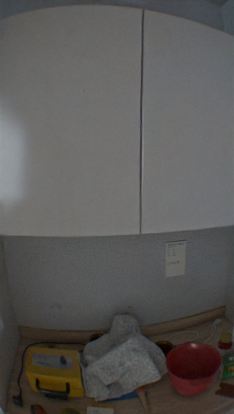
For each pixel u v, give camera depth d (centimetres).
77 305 96.2
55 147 61.1
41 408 42.4
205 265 115.5
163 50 69.6
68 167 62.5
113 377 67.0
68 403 55.2
